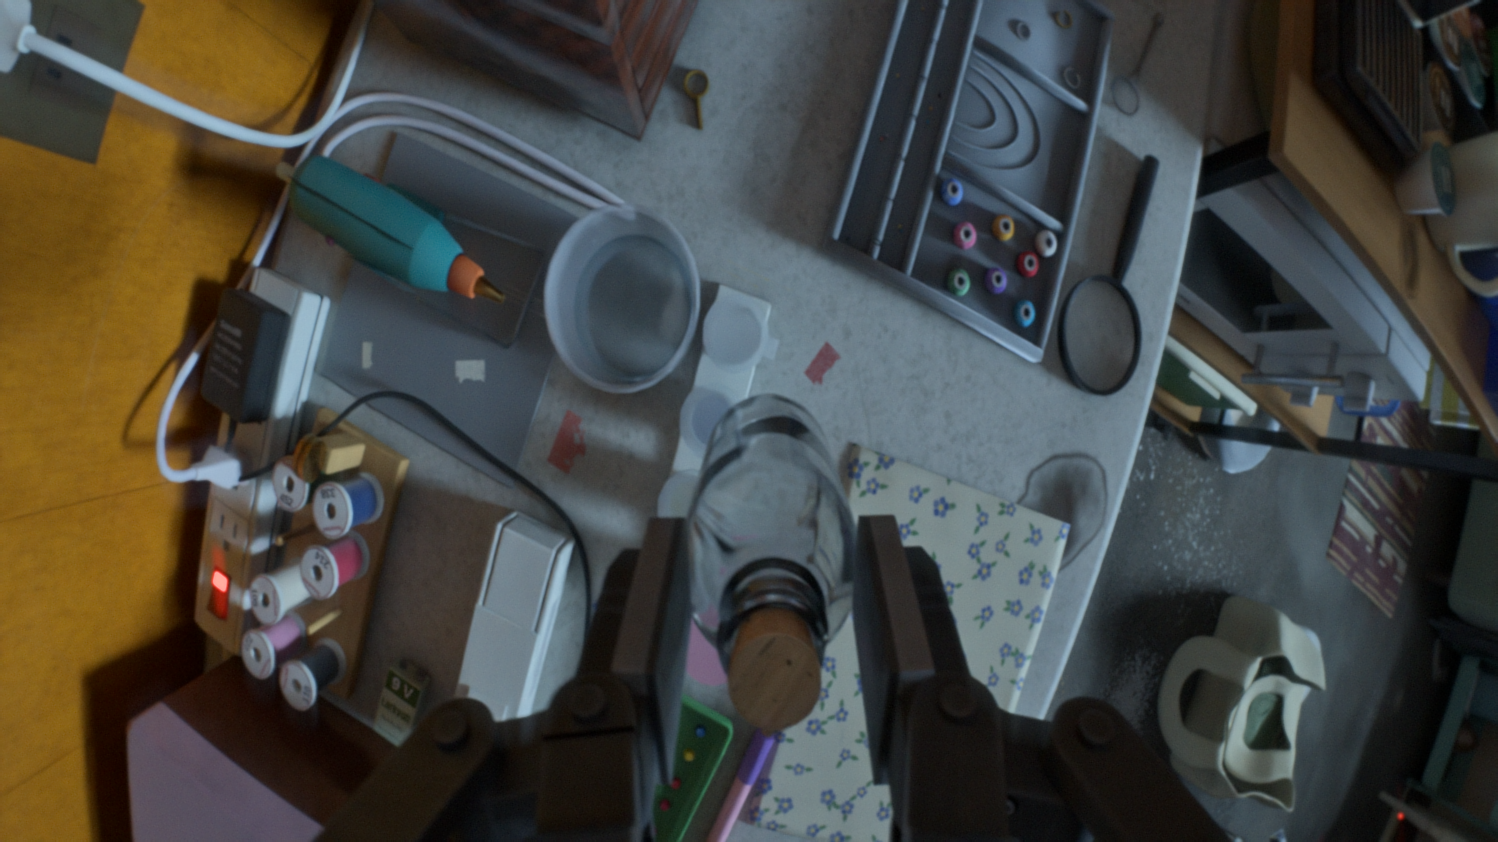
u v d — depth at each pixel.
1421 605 1.204
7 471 0.174
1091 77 0.350
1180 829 0.054
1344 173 0.305
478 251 0.348
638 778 0.073
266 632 0.314
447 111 0.340
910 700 0.082
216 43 0.247
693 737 0.367
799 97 0.351
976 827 0.060
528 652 0.324
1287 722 1.001
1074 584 0.373
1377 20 0.255
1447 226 0.286
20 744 0.187
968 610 0.370
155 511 0.299
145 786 0.236
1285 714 1.007
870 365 0.361
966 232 0.349
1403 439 1.162
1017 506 0.367
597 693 0.078
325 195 0.235
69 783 0.228
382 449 0.344
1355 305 0.421
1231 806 1.198
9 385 0.169
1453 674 1.236
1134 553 1.143
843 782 0.373
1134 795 0.059
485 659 0.324
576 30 0.228
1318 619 1.179
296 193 0.235
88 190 0.194
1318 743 1.205
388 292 0.348
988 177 0.352
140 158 0.222
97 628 0.254
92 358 0.223
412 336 0.350
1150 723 1.169
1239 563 1.157
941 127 0.346
